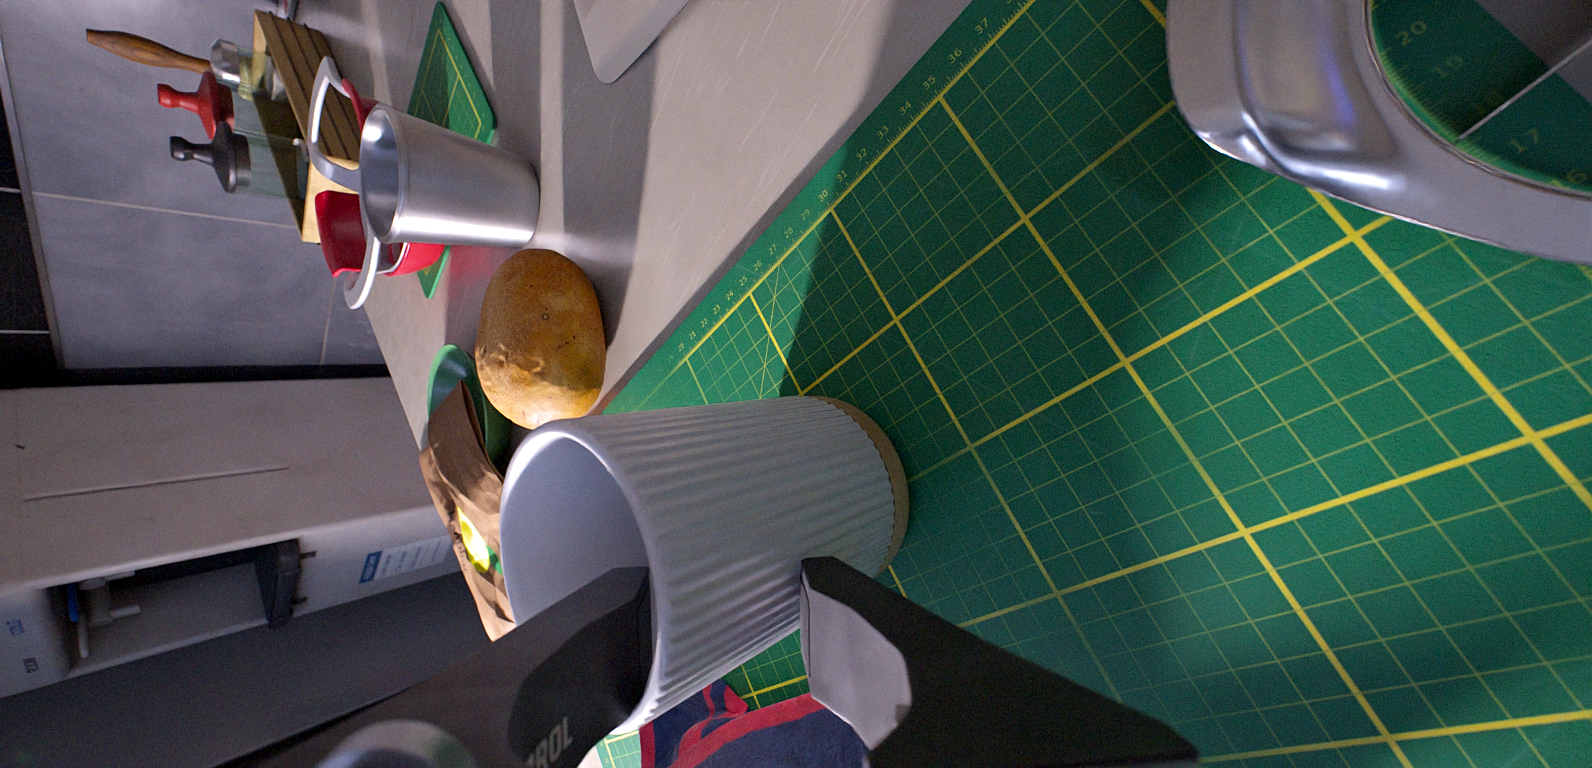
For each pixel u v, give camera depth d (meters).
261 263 0.922
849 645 0.113
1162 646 0.148
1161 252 0.141
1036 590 0.168
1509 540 0.110
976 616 0.181
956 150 0.172
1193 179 0.136
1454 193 0.103
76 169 0.717
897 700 0.096
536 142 0.334
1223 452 0.137
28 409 0.816
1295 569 0.130
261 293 0.958
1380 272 0.117
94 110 0.686
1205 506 0.140
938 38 0.172
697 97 0.245
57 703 0.912
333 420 1.056
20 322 0.806
